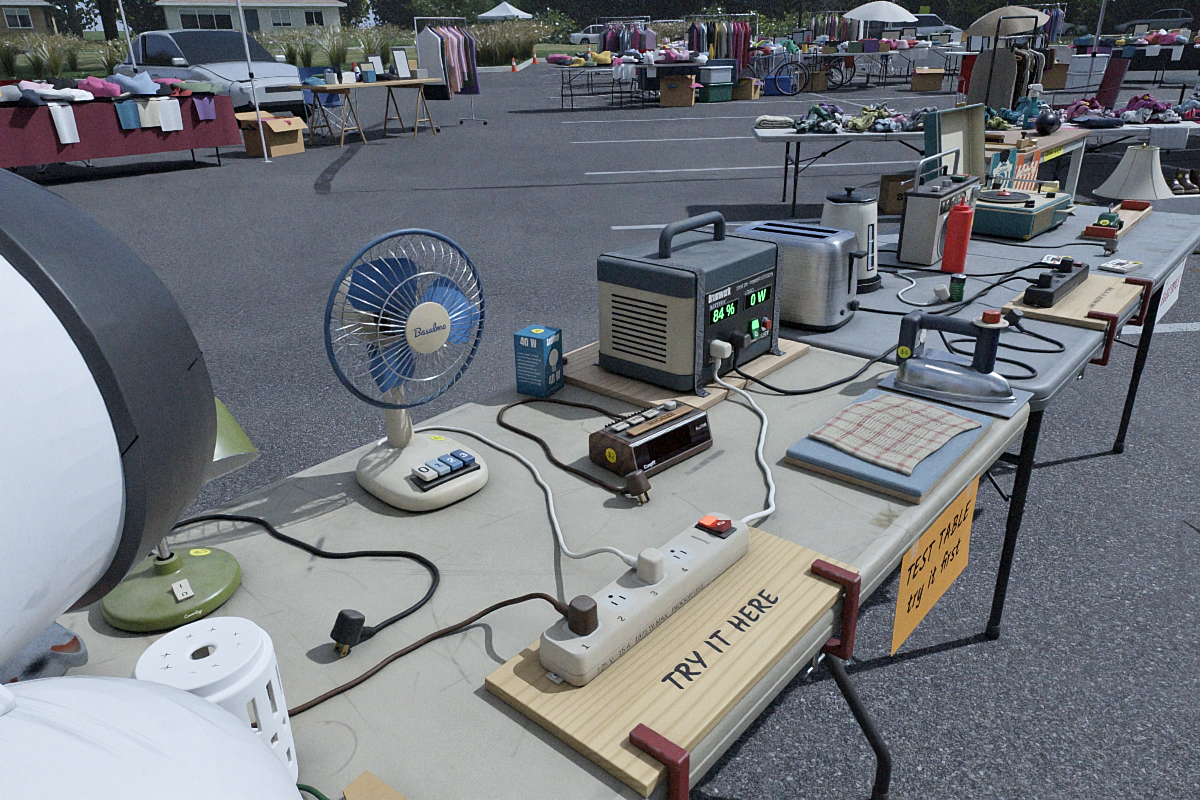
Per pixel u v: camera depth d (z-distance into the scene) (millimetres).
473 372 3650
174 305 192
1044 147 3911
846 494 1167
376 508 1157
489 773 739
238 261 5565
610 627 836
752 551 1017
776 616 904
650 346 1463
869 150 9945
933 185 2306
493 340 4030
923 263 2268
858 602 961
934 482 1163
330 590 988
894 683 1872
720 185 7949
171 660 660
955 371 1439
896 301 1982
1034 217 2466
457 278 5079
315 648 895
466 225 6500
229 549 1072
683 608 919
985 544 2365
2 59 27090
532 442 1335
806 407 1437
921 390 1467
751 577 968
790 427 1366
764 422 1370
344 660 876
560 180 8419
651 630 881
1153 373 3484
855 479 1187
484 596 970
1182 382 3392
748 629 885
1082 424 3058
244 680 653
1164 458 2811
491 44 30307
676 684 812
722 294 1449
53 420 159
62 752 127
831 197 2029
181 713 144
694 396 1453
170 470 186
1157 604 2114
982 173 2823
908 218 2254
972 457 1261
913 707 1806
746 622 895
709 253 1495
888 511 1124
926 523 1141
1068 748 1702
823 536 1071
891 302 1976
